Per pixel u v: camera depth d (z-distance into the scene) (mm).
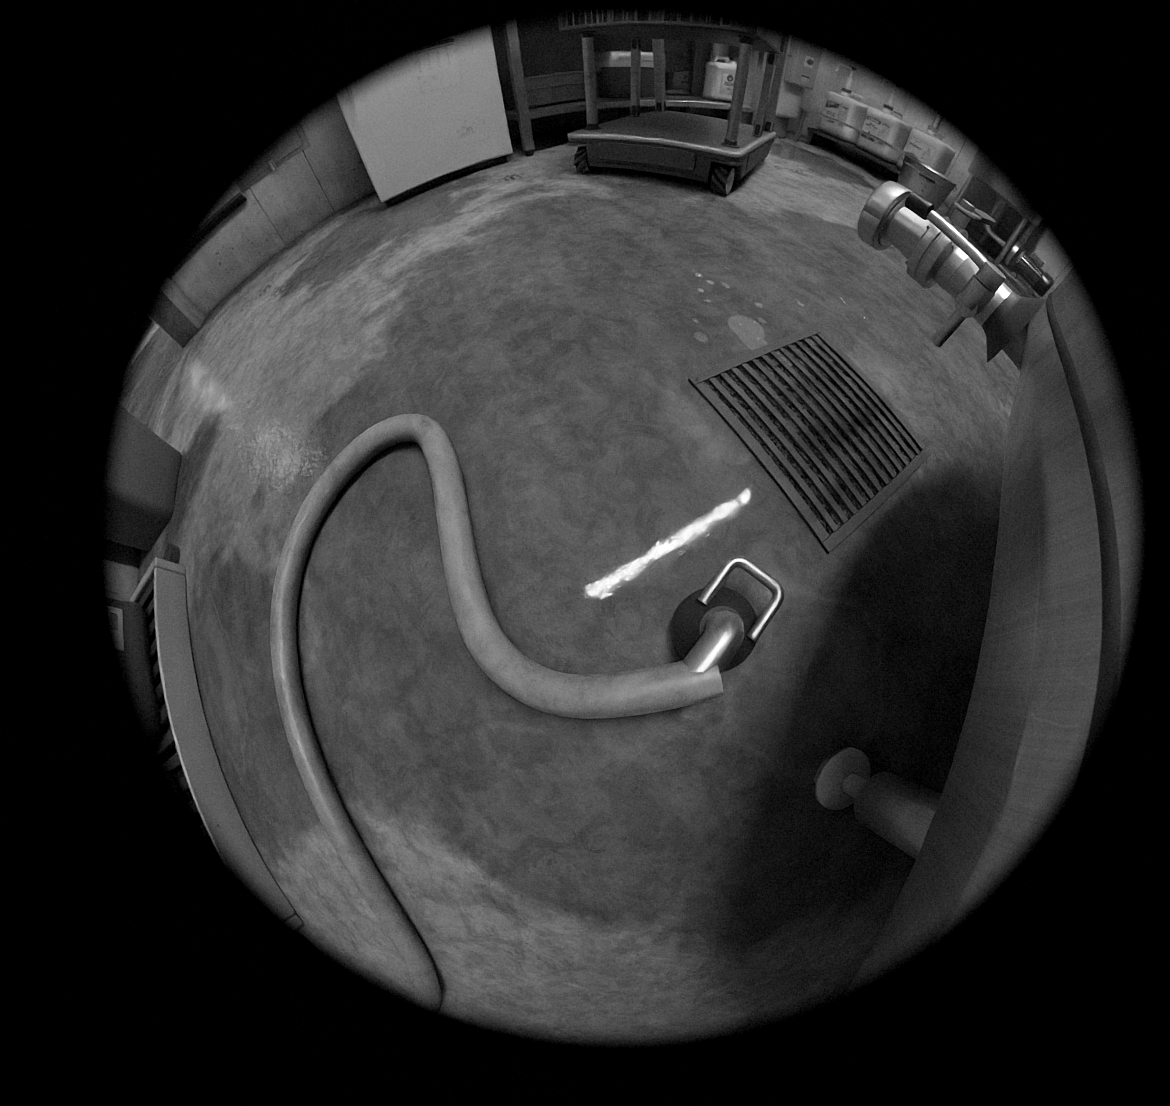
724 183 647
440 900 240
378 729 313
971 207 125
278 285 686
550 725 324
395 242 662
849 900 230
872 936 195
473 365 474
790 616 358
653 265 557
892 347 505
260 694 311
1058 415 77
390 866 251
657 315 505
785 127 1116
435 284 560
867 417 441
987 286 134
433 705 327
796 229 649
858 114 837
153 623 256
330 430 447
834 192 822
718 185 661
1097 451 52
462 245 614
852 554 380
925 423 448
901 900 72
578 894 256
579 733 322
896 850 249
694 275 547
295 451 438
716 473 413
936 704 313
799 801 289
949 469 421
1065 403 73
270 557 378
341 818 250
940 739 296
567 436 430
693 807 294
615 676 272
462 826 281
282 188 601
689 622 318
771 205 701
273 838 231
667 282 537
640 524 393
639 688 258
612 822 289
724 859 270
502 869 265
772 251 595
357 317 545
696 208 662
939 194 698
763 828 281
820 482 404
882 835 179
